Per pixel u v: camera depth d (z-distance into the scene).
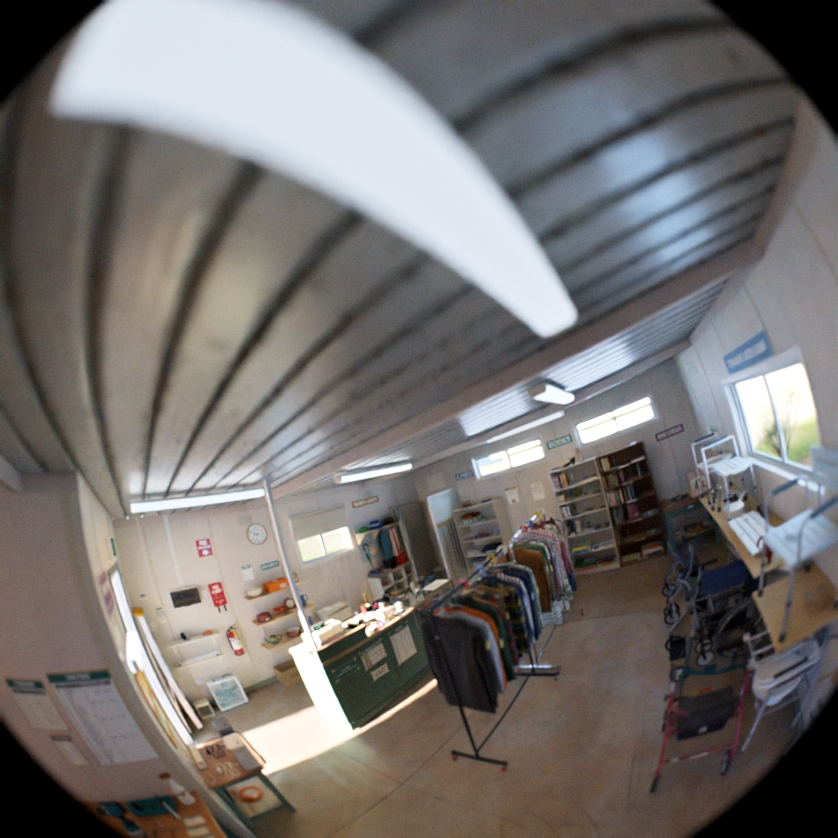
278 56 0.124
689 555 1.962
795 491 0.794
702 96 0.176
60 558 0.713
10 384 0.323
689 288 0.961
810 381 0.562
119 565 2.061
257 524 3.809
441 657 1.645
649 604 2.434
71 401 0.537
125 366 0.556
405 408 1.728
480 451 5.694
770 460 1.246
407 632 2.890
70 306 0.321
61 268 0.248
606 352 1.918
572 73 0.224
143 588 2.341
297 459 2.127
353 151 0.256
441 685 1.598
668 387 3.613
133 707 0.607
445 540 5.117
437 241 0.444
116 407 0.683
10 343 0.255
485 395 1.665
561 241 0.658
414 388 1.442
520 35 0.172
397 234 0.533
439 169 0.305
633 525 3.874
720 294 1.324
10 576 0.407
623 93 0.239
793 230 0.350
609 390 4.236
